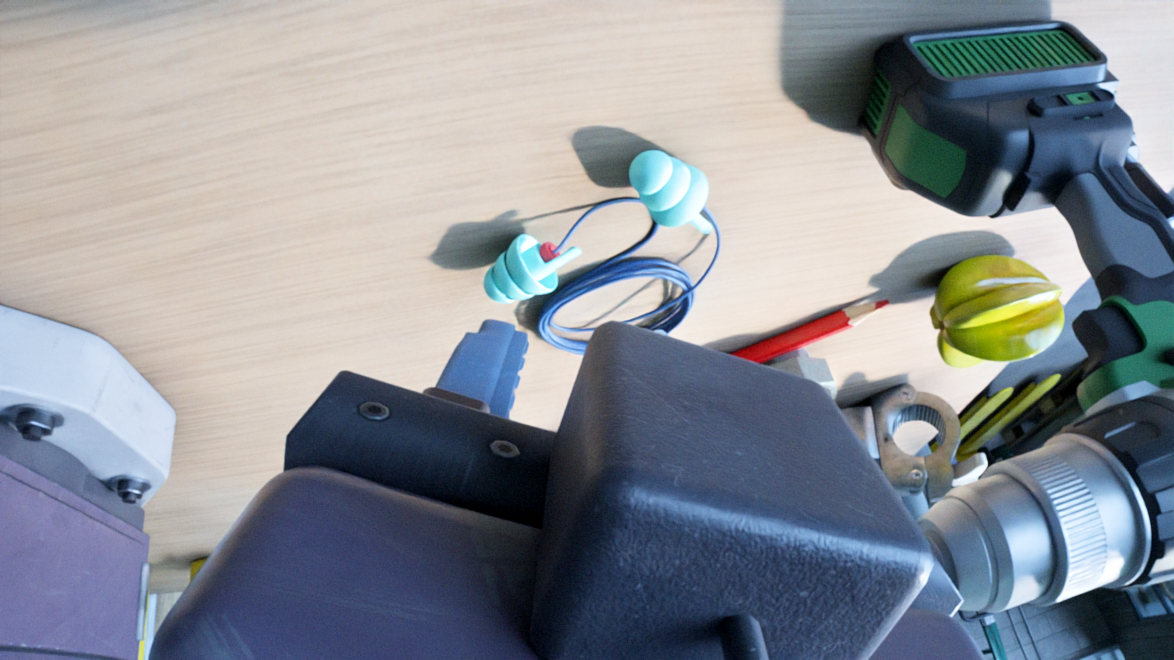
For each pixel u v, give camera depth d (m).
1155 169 0.360
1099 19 0.247
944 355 0.418
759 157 0.292
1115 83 0.226
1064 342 3.031
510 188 0.279
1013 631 5.715
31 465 0.275
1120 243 0.202
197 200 0.242
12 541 0.247
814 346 0.471
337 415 0.076
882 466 0.553
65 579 0.277
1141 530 0.140
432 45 0.212
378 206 0.271
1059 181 0.225
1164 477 0.140
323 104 0.221
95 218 0.234
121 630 0.314
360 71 0.214
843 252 0.373
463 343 0.122
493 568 0.061
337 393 0.080
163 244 0.257
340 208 0.267
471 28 0.210
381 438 0.075
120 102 0.195
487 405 0.102
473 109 0.239
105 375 0.293
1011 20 0.242
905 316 0.462
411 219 0.282
